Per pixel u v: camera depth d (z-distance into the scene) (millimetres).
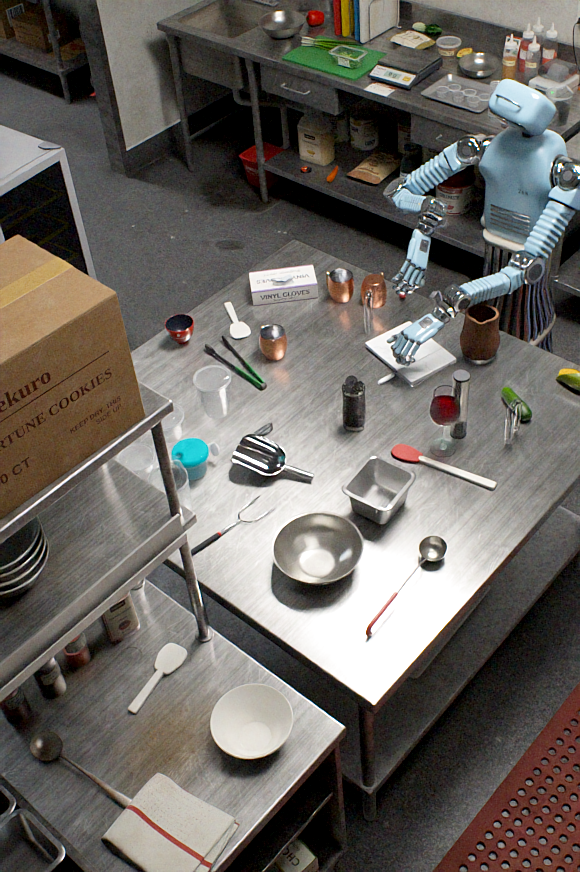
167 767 2319
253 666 2496
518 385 3219
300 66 4869
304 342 3437
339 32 5080
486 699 3399
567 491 2910
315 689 3193
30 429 1749
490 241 3485
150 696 2454
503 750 3265
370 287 3488
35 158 4480
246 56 5050
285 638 2596
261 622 2636
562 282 4576
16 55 6783
